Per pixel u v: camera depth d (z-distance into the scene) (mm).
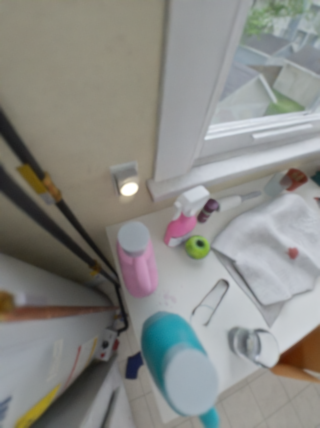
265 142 561
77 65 203
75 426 370
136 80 244
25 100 212
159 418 885
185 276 507
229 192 692
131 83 245
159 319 293
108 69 219
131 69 229
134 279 375
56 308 267
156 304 464
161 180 453
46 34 166
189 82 255
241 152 530
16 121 229
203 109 309
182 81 251
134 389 964
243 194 688
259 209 627
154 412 901
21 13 143
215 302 468
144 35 200
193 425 864
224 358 396
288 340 413
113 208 517
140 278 304
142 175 437
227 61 287
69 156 312
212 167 486
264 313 448
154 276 387
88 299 647
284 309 455
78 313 361
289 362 896
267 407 897
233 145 512
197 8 177
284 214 558
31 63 183
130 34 194
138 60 222
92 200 447
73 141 290
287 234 570
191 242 495
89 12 164
